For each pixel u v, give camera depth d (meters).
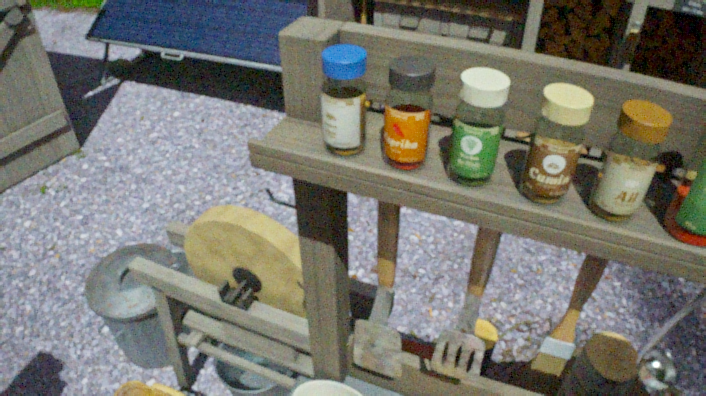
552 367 0.636
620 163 0.391
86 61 4.183
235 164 2.930
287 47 0.515
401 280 2.256
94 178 2.823
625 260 0.412
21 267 2.265
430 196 0.455
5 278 2.208
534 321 2.050
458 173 0.459
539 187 0.433
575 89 0.404
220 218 1.180
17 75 2.539
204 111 3.419
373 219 2.572
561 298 2.158
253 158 0.515
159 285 1.344
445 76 0.502
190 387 1.793
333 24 0.525
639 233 0.397
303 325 1.209
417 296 2.167
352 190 0.488
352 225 2.527
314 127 0.550
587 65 0.453
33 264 2.282
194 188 2.770
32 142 2.764
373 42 0.511
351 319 1.352
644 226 0.424
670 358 0.573
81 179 2.815
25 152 2.748
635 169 0.386
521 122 0.499
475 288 0.613
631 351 1.119
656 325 2.014
